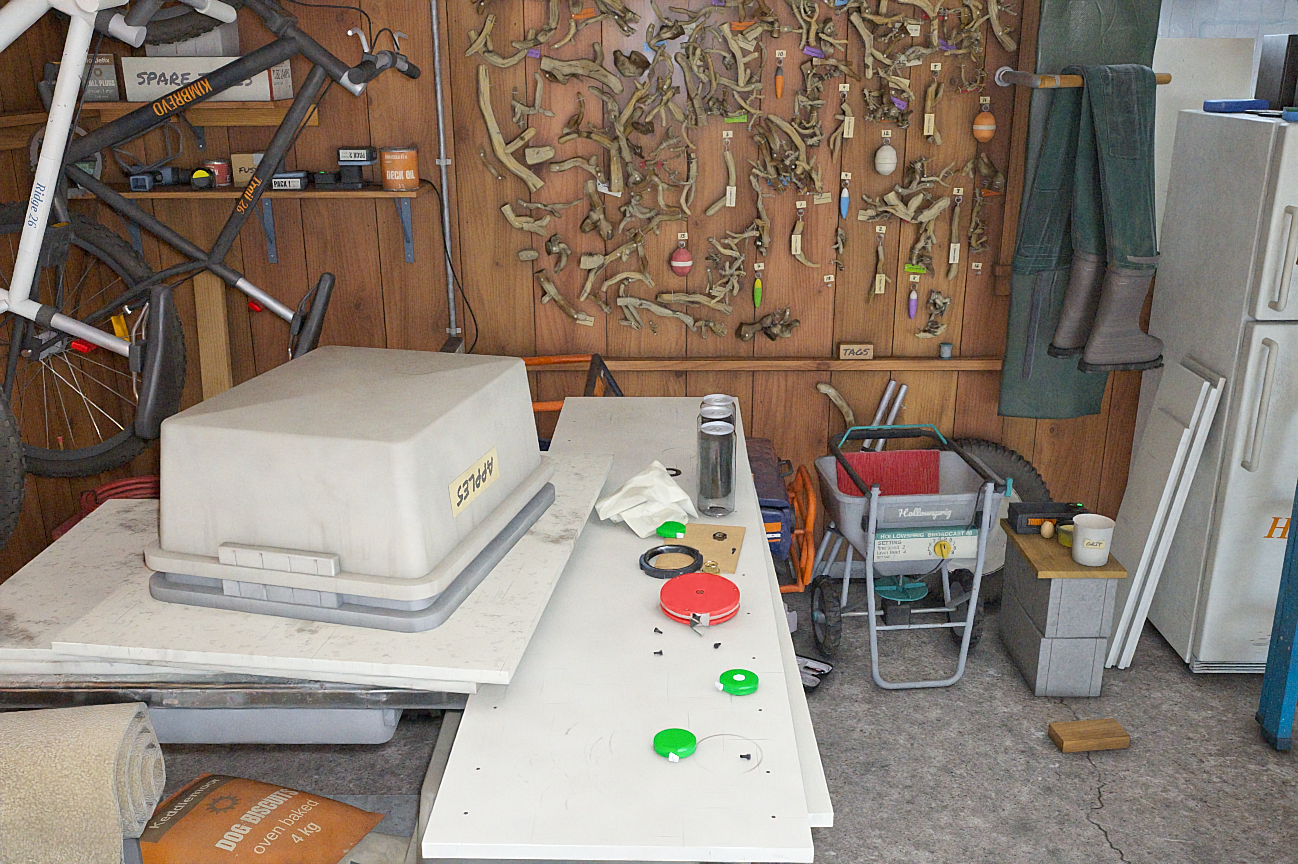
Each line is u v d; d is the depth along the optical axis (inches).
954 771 119.92
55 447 139.80
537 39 138.89
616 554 73.17
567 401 104.86
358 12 140.17
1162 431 134.86
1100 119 122.47
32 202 78.68
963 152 144.58
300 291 151.25
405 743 125.25
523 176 144.24
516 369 71.32
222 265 104.08
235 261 150.10
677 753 51.91
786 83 142.20
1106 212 125.21
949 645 145.11
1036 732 126.64
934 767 120.60
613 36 140.73
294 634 58.94
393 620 58.94
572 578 69.89
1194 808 113.91
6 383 103.97
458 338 139.18
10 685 61.47
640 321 149.12
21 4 74.42
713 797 49.43
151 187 139.64
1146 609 137.26
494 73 142.25
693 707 56.18
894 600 142.66
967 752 123.13
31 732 56.55
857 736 126.08
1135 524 137.75
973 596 132.61
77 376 145.08
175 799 79.86
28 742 56.02
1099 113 122.36
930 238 146.81
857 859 107.02
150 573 65.89
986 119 140.76
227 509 60.72
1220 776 118.87
